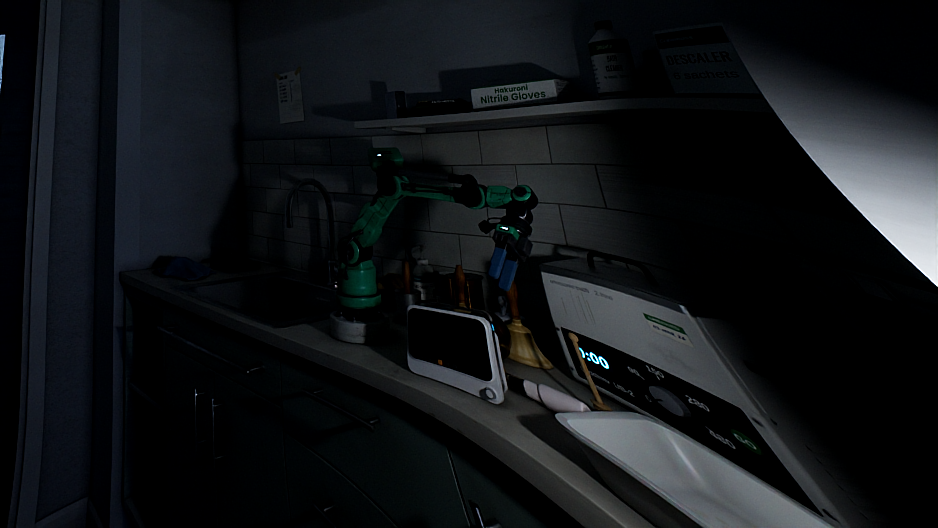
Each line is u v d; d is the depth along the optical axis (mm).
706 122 1198
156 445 2038
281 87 2386
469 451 962
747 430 990
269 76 2466
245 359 1481
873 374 1116
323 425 1221
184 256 2311
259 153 2449
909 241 659
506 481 923
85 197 2365
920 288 1084
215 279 2014
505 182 1509
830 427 1039
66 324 2200
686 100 1068
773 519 913
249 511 1398
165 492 1725
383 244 1832
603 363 1082
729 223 1173
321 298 1850
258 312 1979
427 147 1742
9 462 2003
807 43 687
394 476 1071
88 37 2548
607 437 910
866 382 1120
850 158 670
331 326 1337
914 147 656
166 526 1703
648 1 1285
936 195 652
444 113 1610
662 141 1234
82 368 2186
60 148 2362
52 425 2078
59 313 2198
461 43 1696
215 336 1610
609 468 851
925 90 656
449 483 990
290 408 1313
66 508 2040
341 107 2083
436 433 1005
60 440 2079
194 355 1687
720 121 1187
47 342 2147
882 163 663
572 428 873
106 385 2083
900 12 665
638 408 1059
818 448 1004
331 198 2058
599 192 1312
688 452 948
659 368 1036
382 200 1364
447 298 1476
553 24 1461
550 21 1469
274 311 2000
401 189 1304
